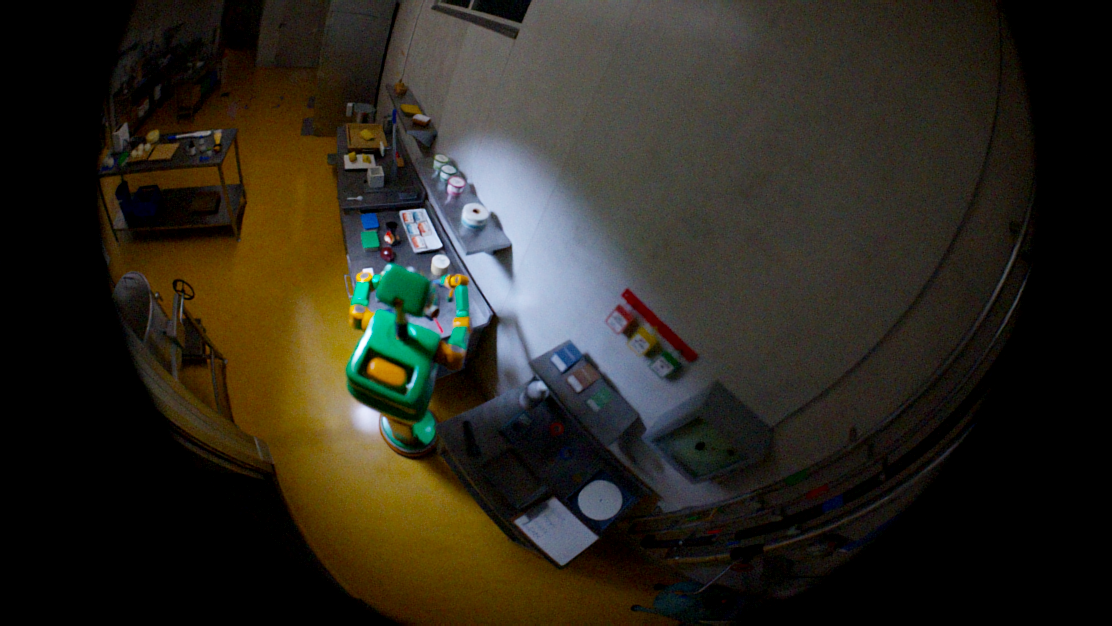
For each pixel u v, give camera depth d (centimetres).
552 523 57.9
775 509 34.1
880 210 40.4
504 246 132.5
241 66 367.3
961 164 20.9
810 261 53.5
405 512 70.6
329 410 103.8
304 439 74.2
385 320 76.0
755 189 64.0
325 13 483.5
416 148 230.6
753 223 64.5
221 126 216.5
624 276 92.7
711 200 72.4
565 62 106.5
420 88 224.3
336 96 326.0
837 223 48.8
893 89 35.4
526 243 127.4
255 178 208.9
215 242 123.0
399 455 105.3
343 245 223.8
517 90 127.4
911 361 25.8
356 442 96.7
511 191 133.1
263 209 190.5
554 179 113.2
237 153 153.0
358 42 307.1
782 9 53.0
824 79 48.8
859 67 41.4
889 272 37.3
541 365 95.3
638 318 89.0
